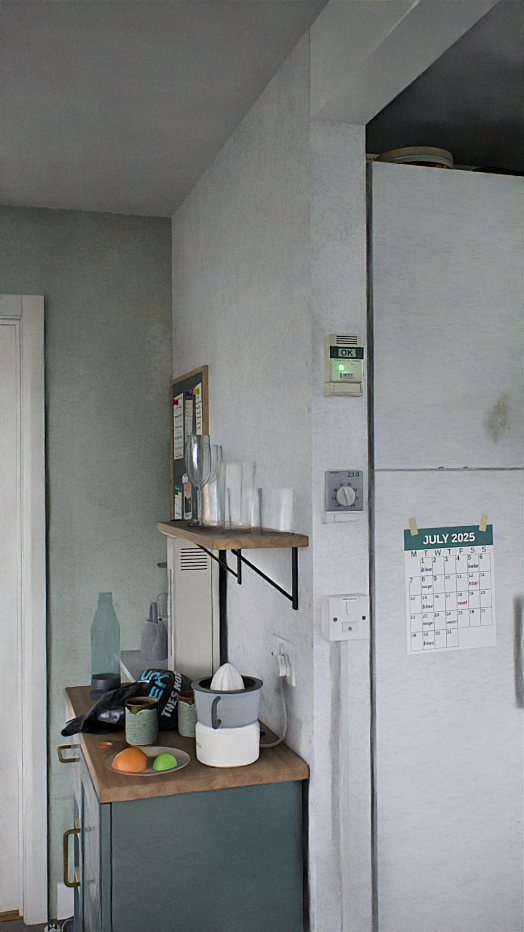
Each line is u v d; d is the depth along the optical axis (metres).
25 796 2.911
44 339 2.948
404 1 1.358
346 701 1.759
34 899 2.913
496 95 2.088
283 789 1.760
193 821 1.706
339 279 1.775
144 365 3.046
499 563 1.898
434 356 1.855
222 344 2.421
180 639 2.313
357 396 1.758
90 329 2.993
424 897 1.841
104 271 3.008
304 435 1.798
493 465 1.895
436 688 1.852
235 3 1.666
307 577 1.786
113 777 1.710
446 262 1.865
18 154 2.455
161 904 1.687
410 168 1.841
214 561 2.341
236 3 1.666
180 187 2.752
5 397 2.987
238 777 1.728
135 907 1.672
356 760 1.780
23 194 2.812
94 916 1.773
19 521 2.965
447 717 1.860
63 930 2.872
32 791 2.913
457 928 1.864
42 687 2.923
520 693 1.912
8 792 2.983
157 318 3.061
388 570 1.821
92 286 2.996
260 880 1.745
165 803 1.690
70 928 2.877
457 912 1.864
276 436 1.973
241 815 1.734
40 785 2.920
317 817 1.754
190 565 2.321
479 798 1.881
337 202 1.774
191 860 1.704
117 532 3.016
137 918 1.673
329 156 1.770
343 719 1.757
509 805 1.902
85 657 2.982
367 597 1.744
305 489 1.794
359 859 1.780
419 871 1.838
